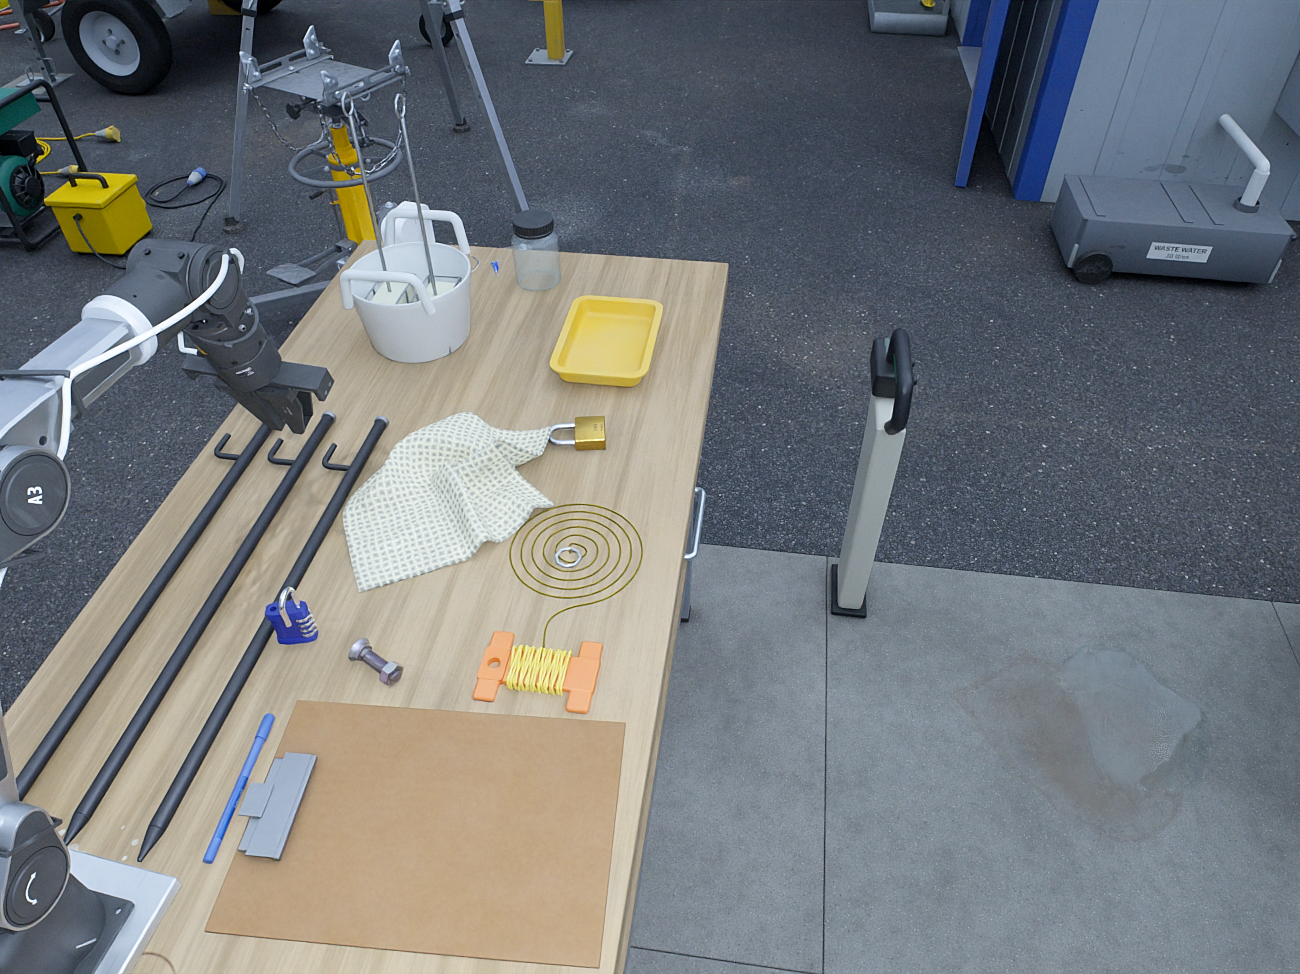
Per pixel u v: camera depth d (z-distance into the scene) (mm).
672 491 1116
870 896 1612
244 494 1118
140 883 749
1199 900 1595
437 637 956
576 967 716
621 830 799
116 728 876
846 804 1742
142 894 743
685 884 1632
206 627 965
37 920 630
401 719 880
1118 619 2062
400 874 768
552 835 793
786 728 1866
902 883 1629
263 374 845
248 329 805
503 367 1307
